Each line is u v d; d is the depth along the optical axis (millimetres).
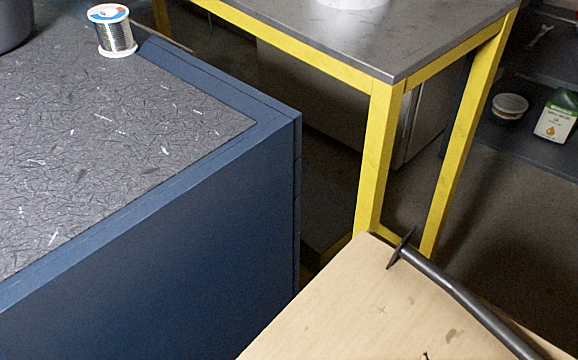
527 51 1640
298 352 535
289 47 811
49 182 521
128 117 605
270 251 727
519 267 1580
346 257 627
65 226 477
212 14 2749
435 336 551
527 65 1578
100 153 555
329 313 569
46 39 738
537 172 1900
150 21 2796
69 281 454
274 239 719
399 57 717
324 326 557
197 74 682
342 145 2015
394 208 1758
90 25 778
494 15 813
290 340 545
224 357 772
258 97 647
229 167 554
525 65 1578
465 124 1015
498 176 1883
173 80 666
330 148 2001
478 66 934
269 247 719
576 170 1671
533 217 1734
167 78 669
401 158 1778
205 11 2782
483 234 1675
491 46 898
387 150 785
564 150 1745
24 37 717
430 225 1237
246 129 591
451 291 568
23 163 542
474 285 1528
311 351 536
